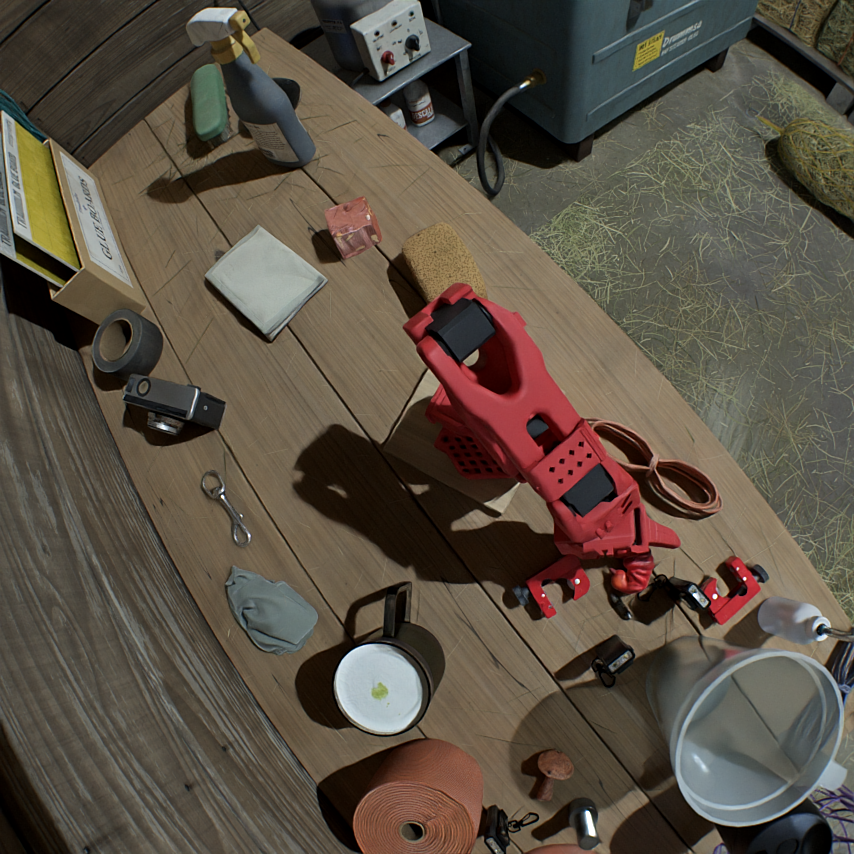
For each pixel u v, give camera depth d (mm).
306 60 705
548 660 459
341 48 1142
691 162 1430
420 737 465
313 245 613
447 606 490
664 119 1484
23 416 473
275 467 559
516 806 428
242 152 681
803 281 1275
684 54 1225
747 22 1229
